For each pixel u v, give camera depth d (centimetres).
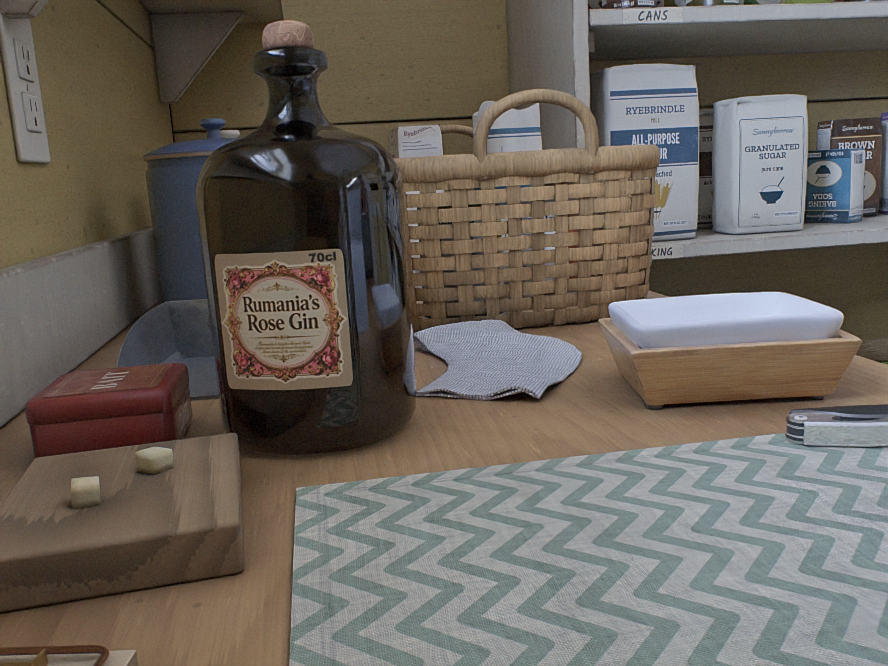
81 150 79.0
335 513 33.1
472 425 44.1
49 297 59.2
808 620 23.6
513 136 90.8
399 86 140.3
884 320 163.9
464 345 61.1
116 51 98.5
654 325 43.8
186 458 35.2
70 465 35.2
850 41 138.1
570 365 54.9
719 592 25.4
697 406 45.1
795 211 122.4
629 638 23.2
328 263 38.1
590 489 34.0
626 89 114.4
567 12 109.3
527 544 29.4
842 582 25.5
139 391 41.0
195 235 77.2
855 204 131.7
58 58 74.0
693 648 22.5
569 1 108.2
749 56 149.4
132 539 27.5
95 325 70.7
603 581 26.4
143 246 93.8
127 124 101.0
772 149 119.8
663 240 119.5
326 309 38.5
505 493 34.1
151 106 118.5
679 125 116.4
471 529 30.9
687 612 24.3
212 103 135.9
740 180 120.6
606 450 39.0
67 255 64.6
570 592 25.9
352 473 37.9
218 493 31.0
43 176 66.9
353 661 22.8
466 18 140.1
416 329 70.4
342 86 138.8
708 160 134.4
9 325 51.0
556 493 33.8
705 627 23.5
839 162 130.8
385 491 35.1
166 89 124.0
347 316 38.7
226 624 25.4
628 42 124.5
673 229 119.2
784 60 150.7
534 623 24.2
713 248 116.6
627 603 25.0
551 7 115.9
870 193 142.2
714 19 110.8
